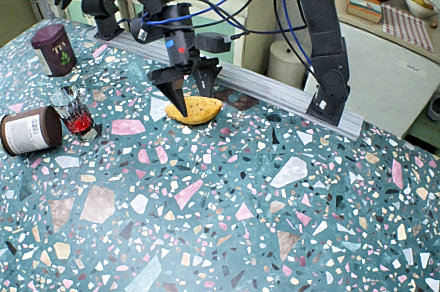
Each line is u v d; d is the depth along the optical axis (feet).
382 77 3.189
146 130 1.668
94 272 1.128
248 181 1.457
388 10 3.122
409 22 2.971
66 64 1.982
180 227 1.293
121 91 1.893
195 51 1.486
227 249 1.229
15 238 1.188
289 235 1.269
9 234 1.197
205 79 1.670
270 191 1.420
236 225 1.304
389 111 3.489
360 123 1.639
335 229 1.281
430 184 1.424
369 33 2.877
